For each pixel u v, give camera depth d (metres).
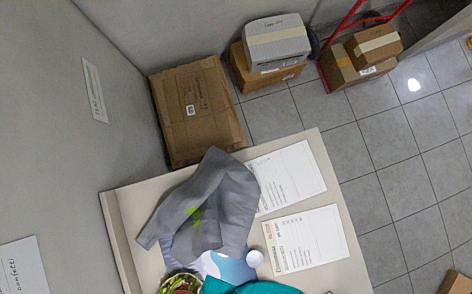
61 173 0.551
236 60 1.487
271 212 0.704
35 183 0.462
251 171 0.724
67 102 0.665
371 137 1.598
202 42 1.456
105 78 0.981
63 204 0.523
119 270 0.630
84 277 0.502
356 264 0.664
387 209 1.511
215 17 1.253
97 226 0.620
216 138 1.436
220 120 1.454
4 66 0.465
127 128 1.052
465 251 1.419
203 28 1.317
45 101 0.571
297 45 1.293
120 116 1.016
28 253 0.385
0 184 0.380
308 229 0.687
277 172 0.720
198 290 0.653
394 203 1.515
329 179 0.711
